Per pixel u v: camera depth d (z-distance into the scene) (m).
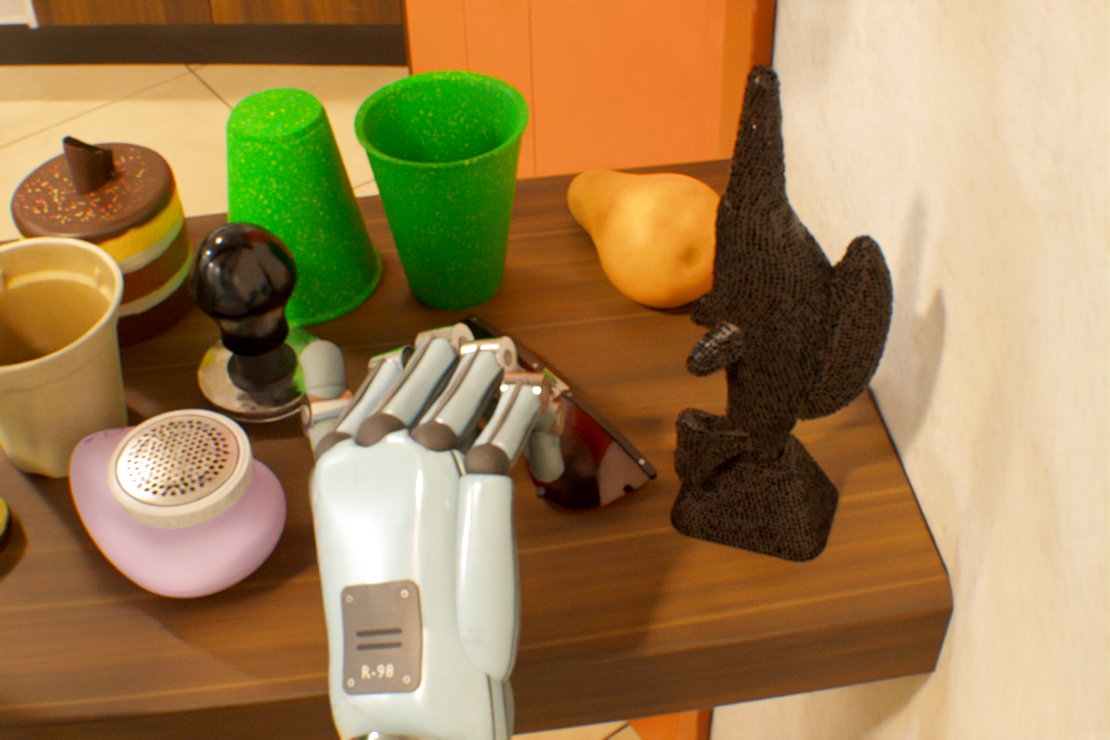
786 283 0.520
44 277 0.653
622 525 0.623
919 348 0.613
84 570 0.608
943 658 0.600
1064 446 0.427
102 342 0.610
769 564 0.605
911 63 0.576
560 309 0.730
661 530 0.621
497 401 0.603
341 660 0.509
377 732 0.495
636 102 1.123
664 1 1.025
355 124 0.672
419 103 0.709
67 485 0.645
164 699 0.558
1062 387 0.433
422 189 0.660
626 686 0.586
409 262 0.711
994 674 0.500
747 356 0.550
